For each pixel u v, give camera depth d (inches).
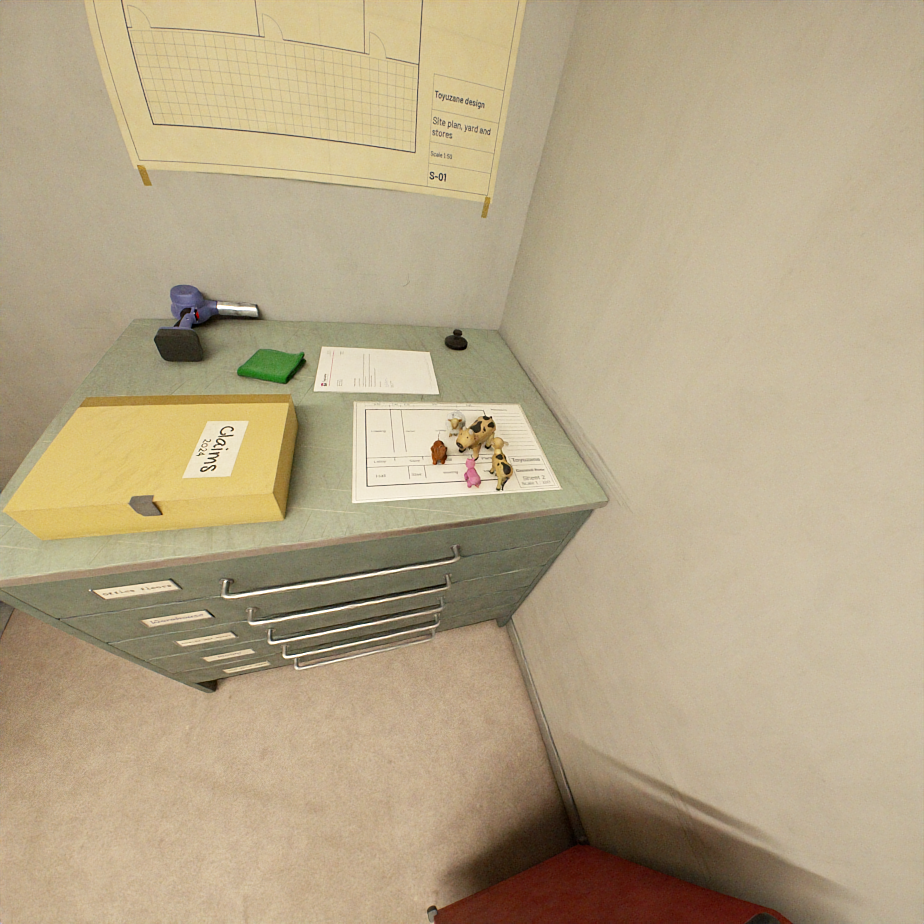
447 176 32.12
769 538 16.95
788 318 15.16
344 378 31.91
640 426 24.65
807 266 14.15
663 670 24.39
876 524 12.87
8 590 16.95
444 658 48.75
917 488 11.62
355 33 23.12
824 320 13.85
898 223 11.12
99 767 33.53
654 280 22.10
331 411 28.64
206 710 39.29
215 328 34.01
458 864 34.66
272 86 24.11
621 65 21.99
